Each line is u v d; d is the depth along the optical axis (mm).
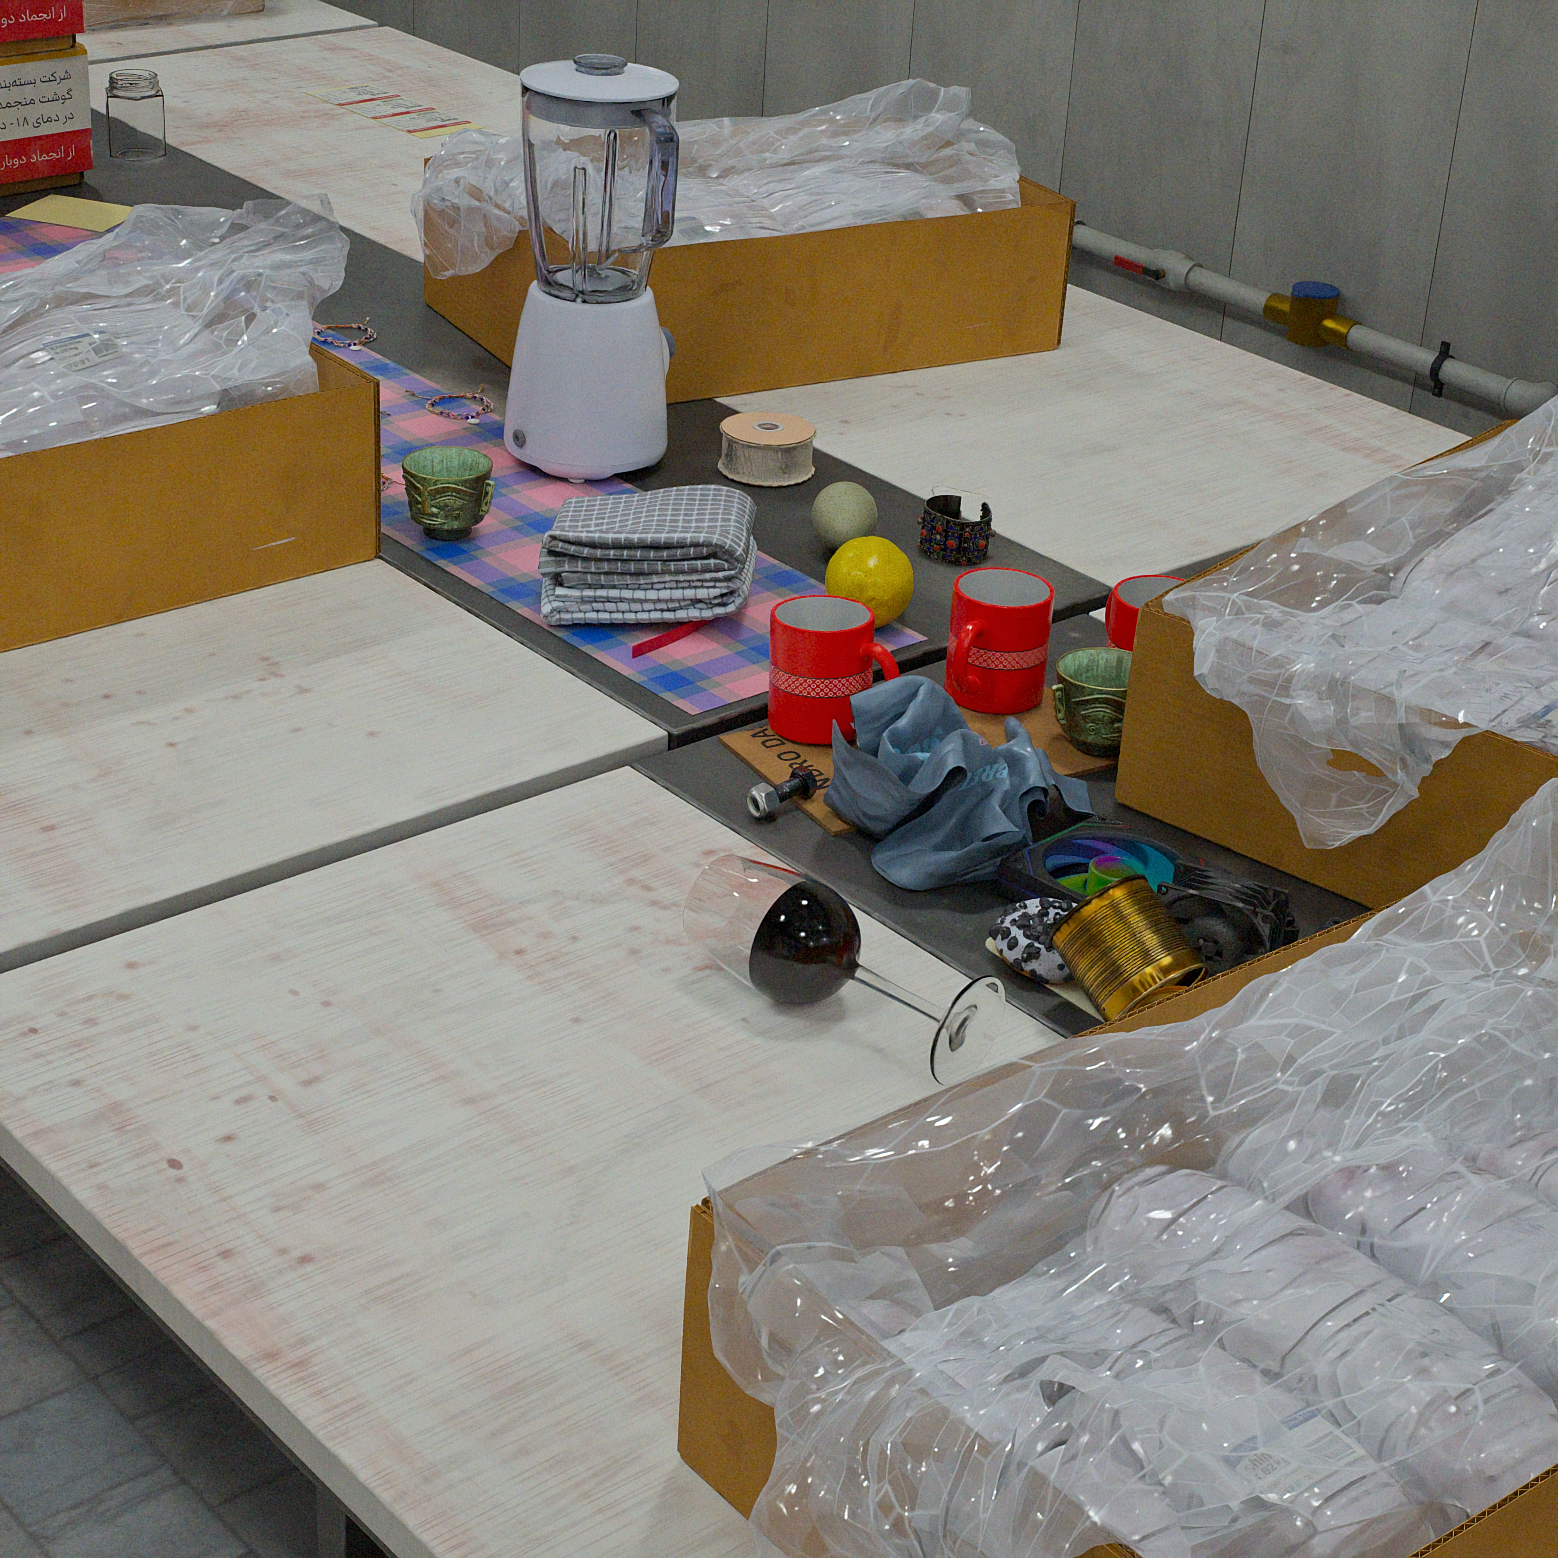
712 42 5538
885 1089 1786
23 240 3203
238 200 3387
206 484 2323
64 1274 2916
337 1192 1658
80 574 2281
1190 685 2060
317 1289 1577
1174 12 4629
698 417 2823
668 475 2682
